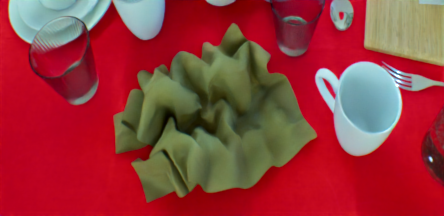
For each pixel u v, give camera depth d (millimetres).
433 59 675
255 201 576
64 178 594
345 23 718
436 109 641
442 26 701
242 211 570
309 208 571
